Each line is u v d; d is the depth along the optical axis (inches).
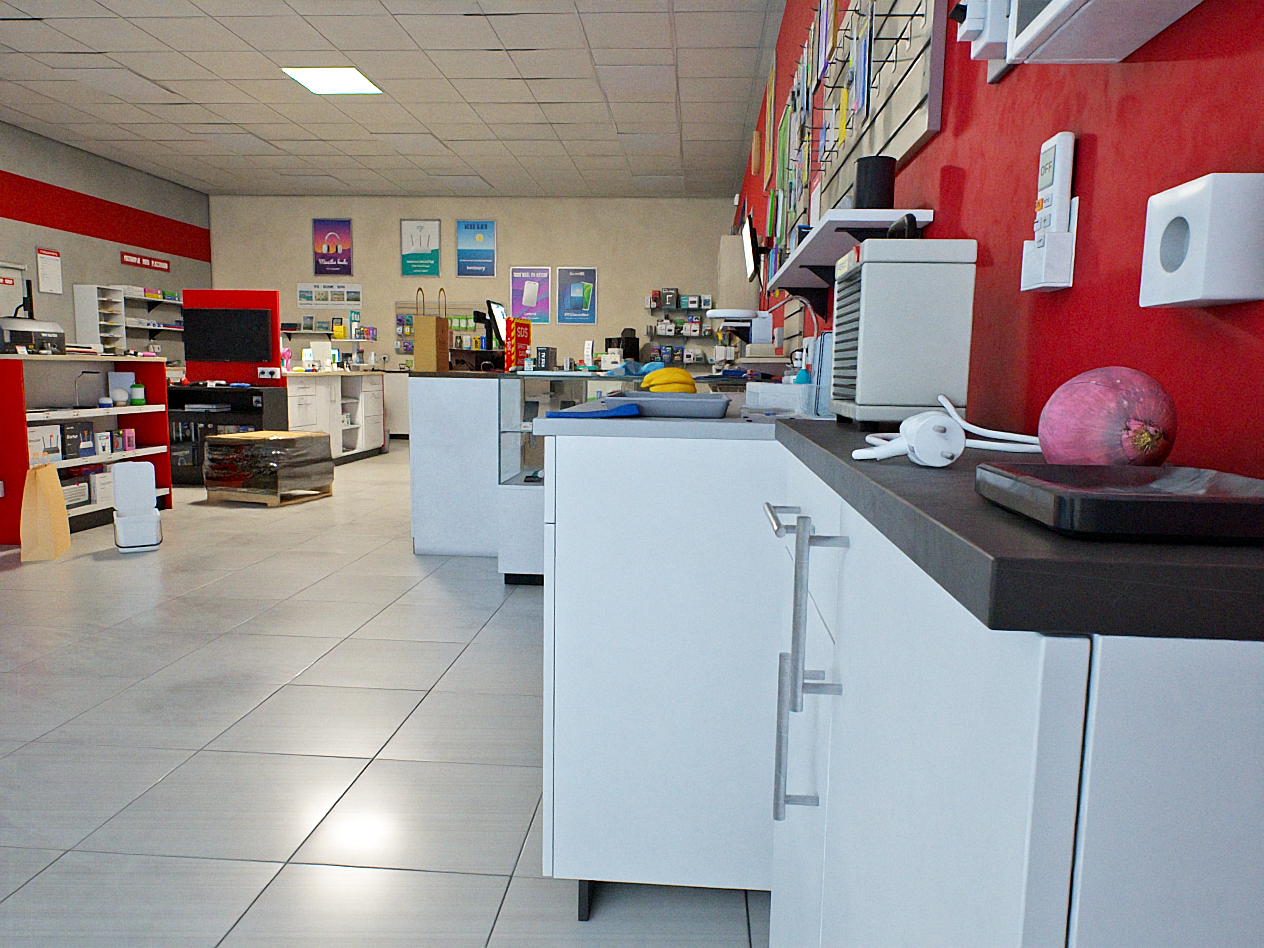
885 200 55.21
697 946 57.36
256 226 447.93
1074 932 12.75
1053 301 35.52
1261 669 12.07
